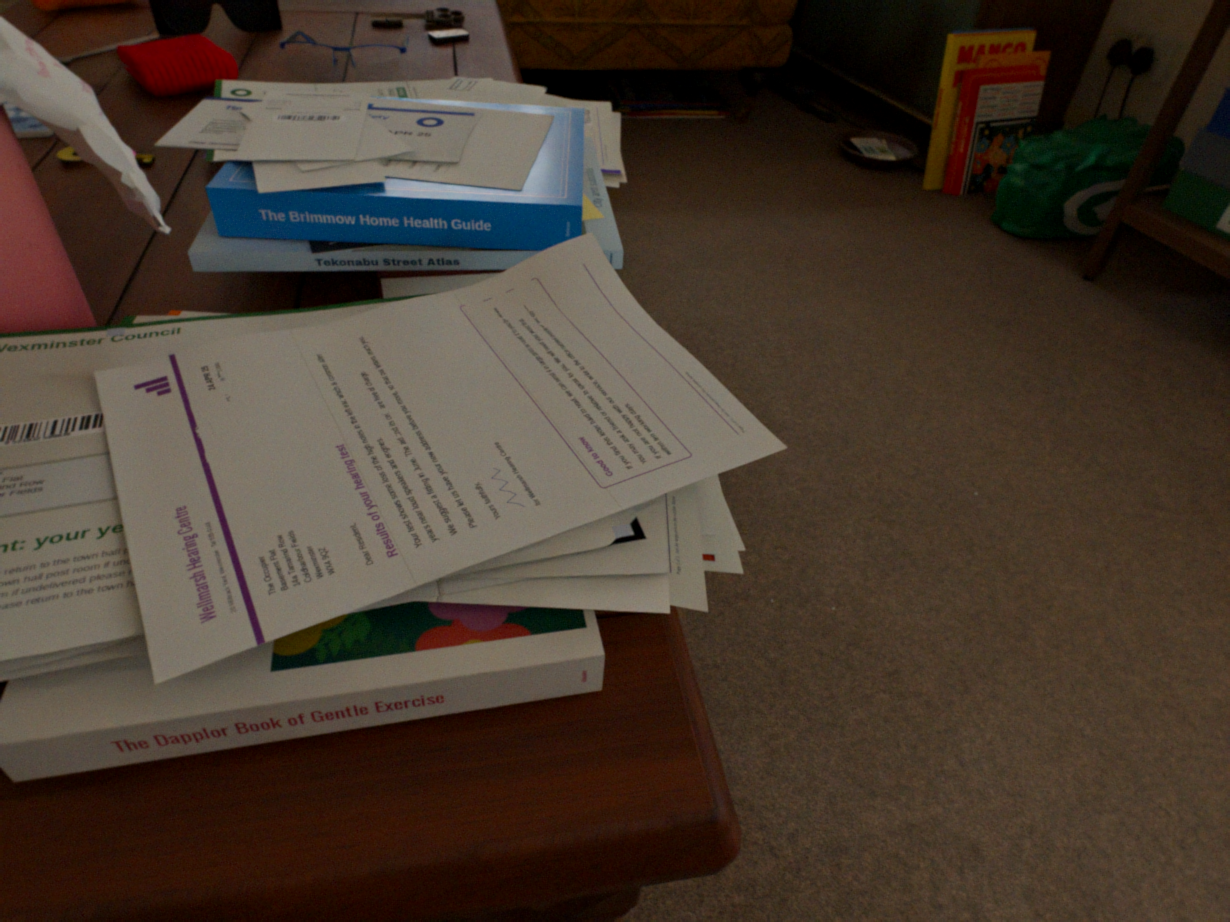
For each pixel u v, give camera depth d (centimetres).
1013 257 171.8
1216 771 85.0
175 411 40.6
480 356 45.8
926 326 148.6
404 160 57.3
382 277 55.4
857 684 90.2
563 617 35.2
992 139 190.4
